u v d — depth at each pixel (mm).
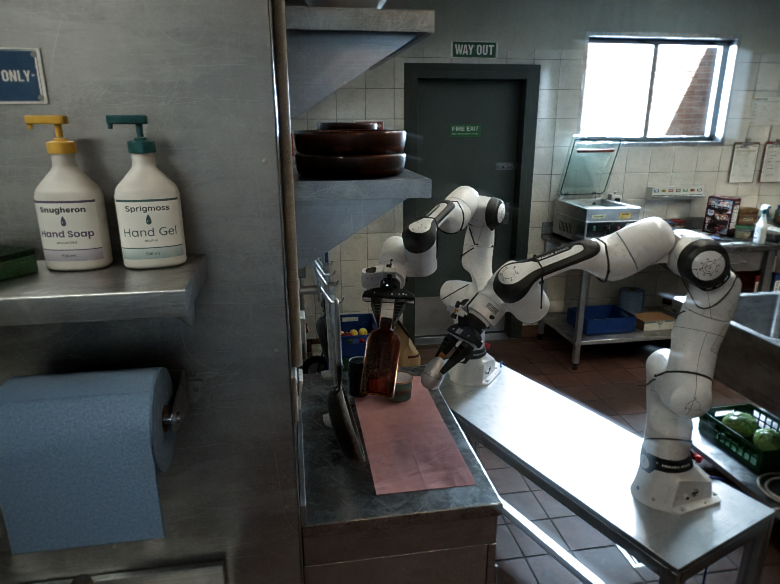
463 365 2170
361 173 1046
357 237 4246
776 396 2279
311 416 1661
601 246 1335
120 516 779
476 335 1430
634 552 1391
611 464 1680
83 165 802
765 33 4311
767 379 2319
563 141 4294
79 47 760
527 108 4175
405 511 1257
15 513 753
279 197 869
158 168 820
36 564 969
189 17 771
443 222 1822
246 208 856
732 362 2502
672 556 1326
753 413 2937
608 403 3628
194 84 796
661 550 1344
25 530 762
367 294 1635
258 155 837
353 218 1103
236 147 829
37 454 735
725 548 1387
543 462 1690
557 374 4042
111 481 762
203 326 898
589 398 3694
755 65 4372
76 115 783
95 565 989
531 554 2371
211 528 1005
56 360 875
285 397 956
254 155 836
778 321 2945
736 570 2288
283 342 928
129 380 784
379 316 1582
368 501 1291
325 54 1010
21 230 814
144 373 799
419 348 4508
